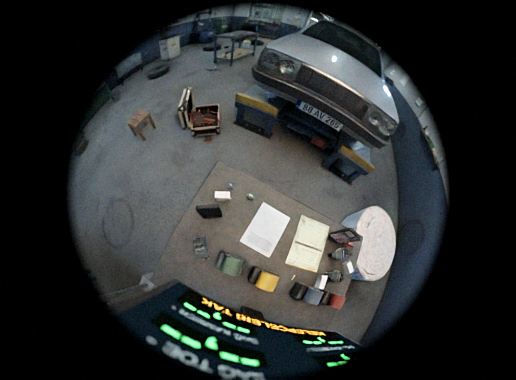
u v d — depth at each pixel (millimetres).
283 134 2101
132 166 1580
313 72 953
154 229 1396
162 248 1347
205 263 500
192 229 535
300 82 1076
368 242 1322
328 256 576
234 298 470
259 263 532
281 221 600
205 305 255
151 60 2756
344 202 1880
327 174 1985
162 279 443
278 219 601
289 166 1921
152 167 1628
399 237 1778
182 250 501
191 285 460
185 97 1440
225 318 234
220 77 2485
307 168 1958
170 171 1652
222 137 1923
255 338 189
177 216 1496
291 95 1218
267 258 542
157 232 1393
